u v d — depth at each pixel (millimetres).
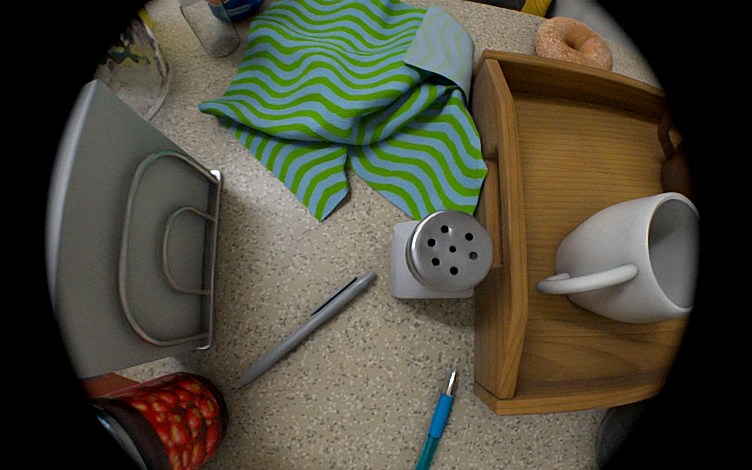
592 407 162
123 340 135
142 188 155
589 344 203
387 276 223
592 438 197
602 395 163
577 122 241
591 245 166
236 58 264
